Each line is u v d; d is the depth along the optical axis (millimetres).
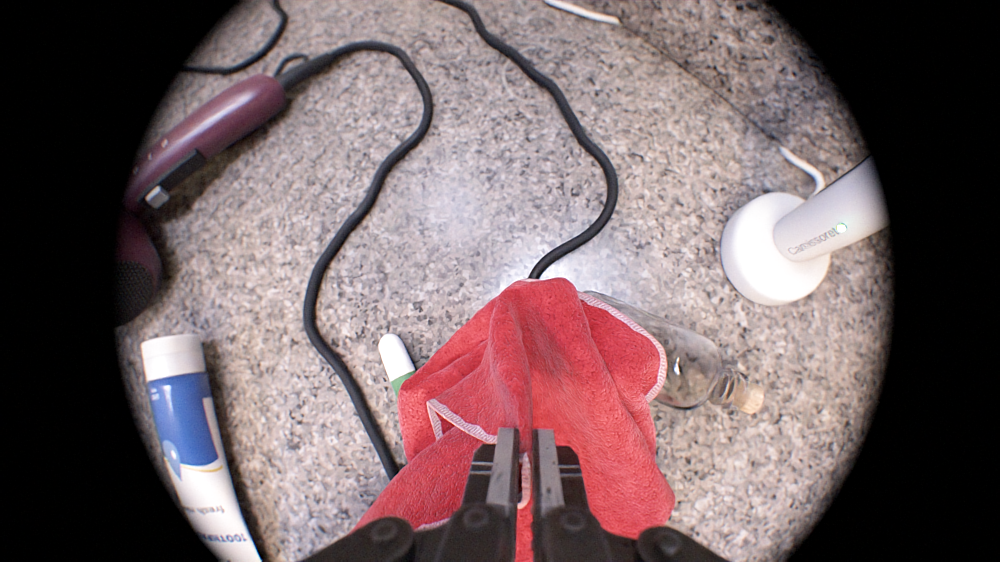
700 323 187
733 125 214
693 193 205
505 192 211
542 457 93
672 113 218
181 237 220
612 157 213
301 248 211
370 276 204
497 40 231
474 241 205
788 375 178
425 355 192
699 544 60
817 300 186
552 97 225
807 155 194
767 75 180
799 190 201
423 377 174
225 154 232
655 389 147
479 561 59
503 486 82
